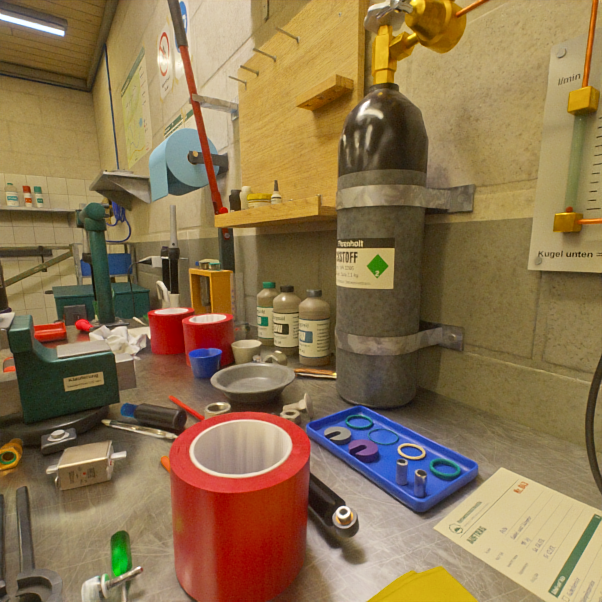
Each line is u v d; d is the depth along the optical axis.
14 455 0.451
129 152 2.448
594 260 0.433
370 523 0.351
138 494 0.396
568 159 0.442
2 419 0.526
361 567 0.304
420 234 0.557
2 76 3.056
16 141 3.170
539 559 0.309
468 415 0.570
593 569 0.299
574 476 0.419
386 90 0.530
